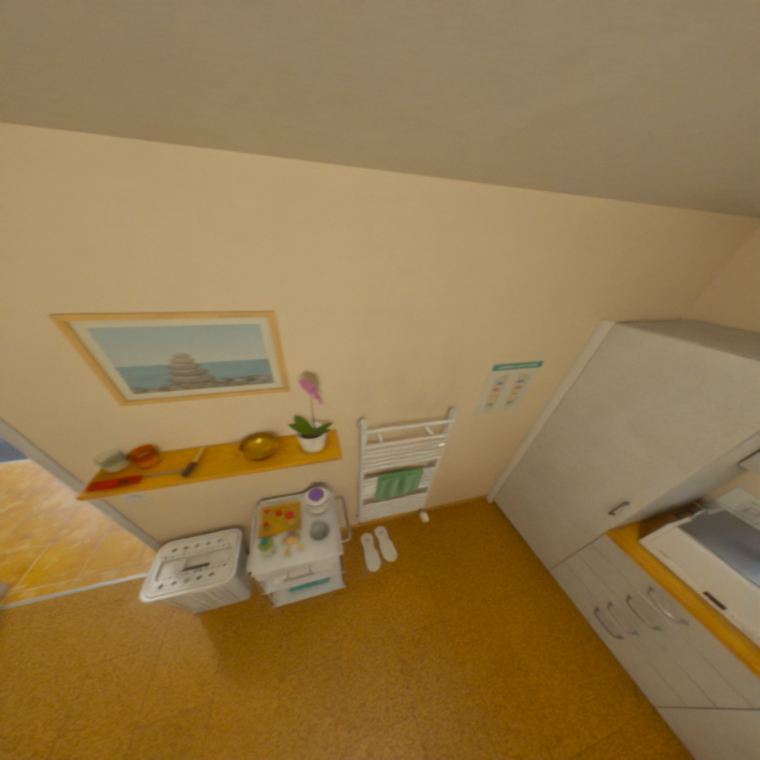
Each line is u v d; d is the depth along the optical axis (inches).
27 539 72.33
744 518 49.94
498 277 37.65
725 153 17.99
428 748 45.20
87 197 22.56
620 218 36.60
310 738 45.55
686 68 10.20
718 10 7.78
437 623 60.27
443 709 49.09
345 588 65.54
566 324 47.26
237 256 28.04
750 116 13.30
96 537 73.64
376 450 51.13
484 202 30.83
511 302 41.05
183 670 51.96
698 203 34.15
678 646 43.65
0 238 22.80
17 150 20.09
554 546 65.45
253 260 28.64
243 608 61.07
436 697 50.36
